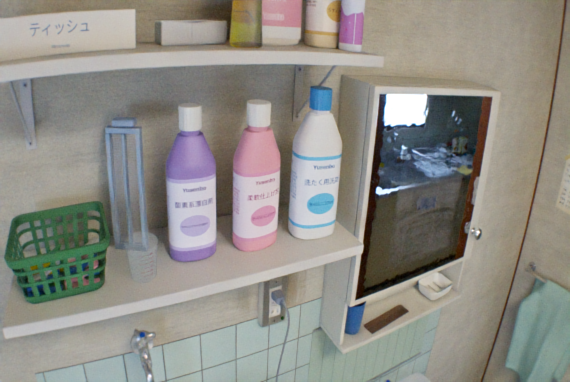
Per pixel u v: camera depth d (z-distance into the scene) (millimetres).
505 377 1820
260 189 722
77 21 498
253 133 700
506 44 1213
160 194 798
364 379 1344
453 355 1664
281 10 668
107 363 845
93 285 602
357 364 1293
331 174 779
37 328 529
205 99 786
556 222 1527
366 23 915
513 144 1406
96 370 836
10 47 457
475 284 1561
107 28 524
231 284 678
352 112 898
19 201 659
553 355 1499
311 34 716
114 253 713
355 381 1320
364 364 1313
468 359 1772
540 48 1337
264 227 752
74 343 793
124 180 684
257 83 829
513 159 1437
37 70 439
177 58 524
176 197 668
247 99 829
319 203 788
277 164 734
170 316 893
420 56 1030
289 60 606
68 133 673
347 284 984
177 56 523
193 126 651
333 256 775
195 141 662
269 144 716
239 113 830
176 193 665
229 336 992
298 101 883
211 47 590
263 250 765
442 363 1630
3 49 453
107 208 751
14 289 582
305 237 805
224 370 1019
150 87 725
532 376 1544
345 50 705
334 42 725
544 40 1339
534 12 1256
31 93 615
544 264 1596
